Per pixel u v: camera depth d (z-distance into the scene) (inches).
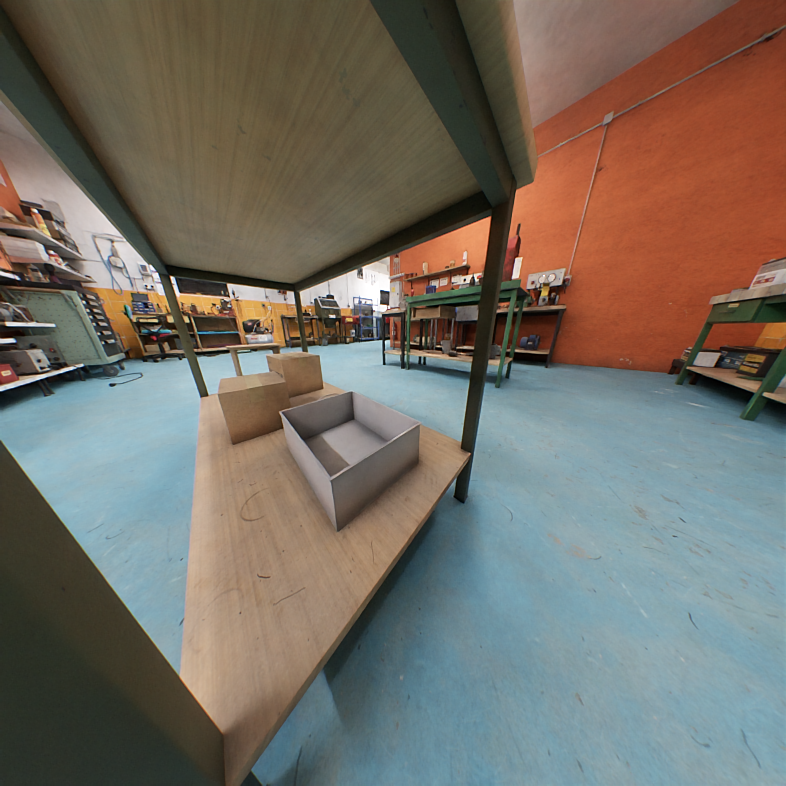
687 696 12.54
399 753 10.95
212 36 8.08
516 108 10.89
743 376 57.39
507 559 20.08
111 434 44.57
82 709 3.63
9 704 3.03
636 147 88.02
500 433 43.72
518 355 139.27
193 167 14.60
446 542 21.73
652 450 37.10
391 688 12.94
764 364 56.72
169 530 23.24
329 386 51.78
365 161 14.21
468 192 17.63
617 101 89.06
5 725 3.04
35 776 3.37
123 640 4.38
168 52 8.54
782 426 44.79
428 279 178.41
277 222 22.27
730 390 69.10
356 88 9.88
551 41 76.74
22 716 3.14
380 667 13.75
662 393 67.23
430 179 16.02
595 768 10.52
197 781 5.63
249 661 9.07
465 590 17.74
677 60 77.50
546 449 37.87
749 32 67.73
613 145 92.27
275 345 63.83
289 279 48.36
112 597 4.43
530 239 121.10
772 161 69.28
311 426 27.30
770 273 54.09
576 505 26.01
